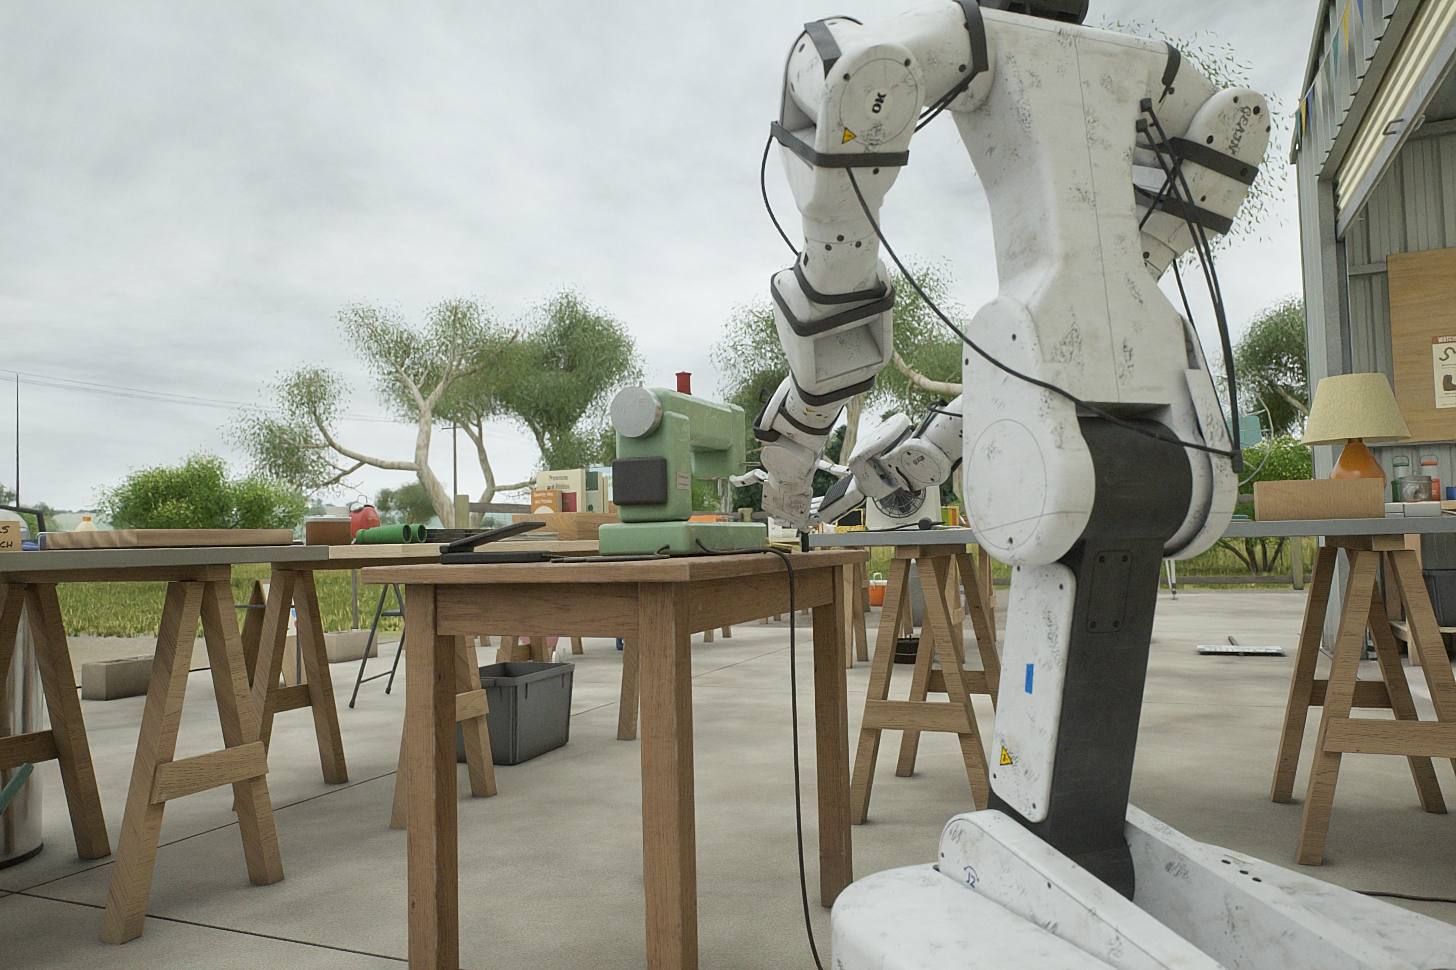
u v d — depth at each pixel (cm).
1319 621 272.7
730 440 194.8
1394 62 430.1
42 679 245.8
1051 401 93.2
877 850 241.6
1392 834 244.0
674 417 171.3
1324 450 576.3
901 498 307.8
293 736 410.0
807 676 549.9
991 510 100.1
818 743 207.1
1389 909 96.9
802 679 538.6
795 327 118.7
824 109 97.9
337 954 187.6
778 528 894.9
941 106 102.5
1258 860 112.0
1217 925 95.3
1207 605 985.3
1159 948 82.5
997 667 305.3
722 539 180.3
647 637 138.8
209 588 218.5
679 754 137.1
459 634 152.1
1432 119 596.9
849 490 161.6
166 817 288.5
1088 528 95.2
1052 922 93.8
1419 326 593.4
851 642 582.2
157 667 209.3
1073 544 96.8
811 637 766.2
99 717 470.9
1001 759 107.7
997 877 101.7
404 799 272.0
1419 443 592.5
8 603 234.1
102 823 252.5
